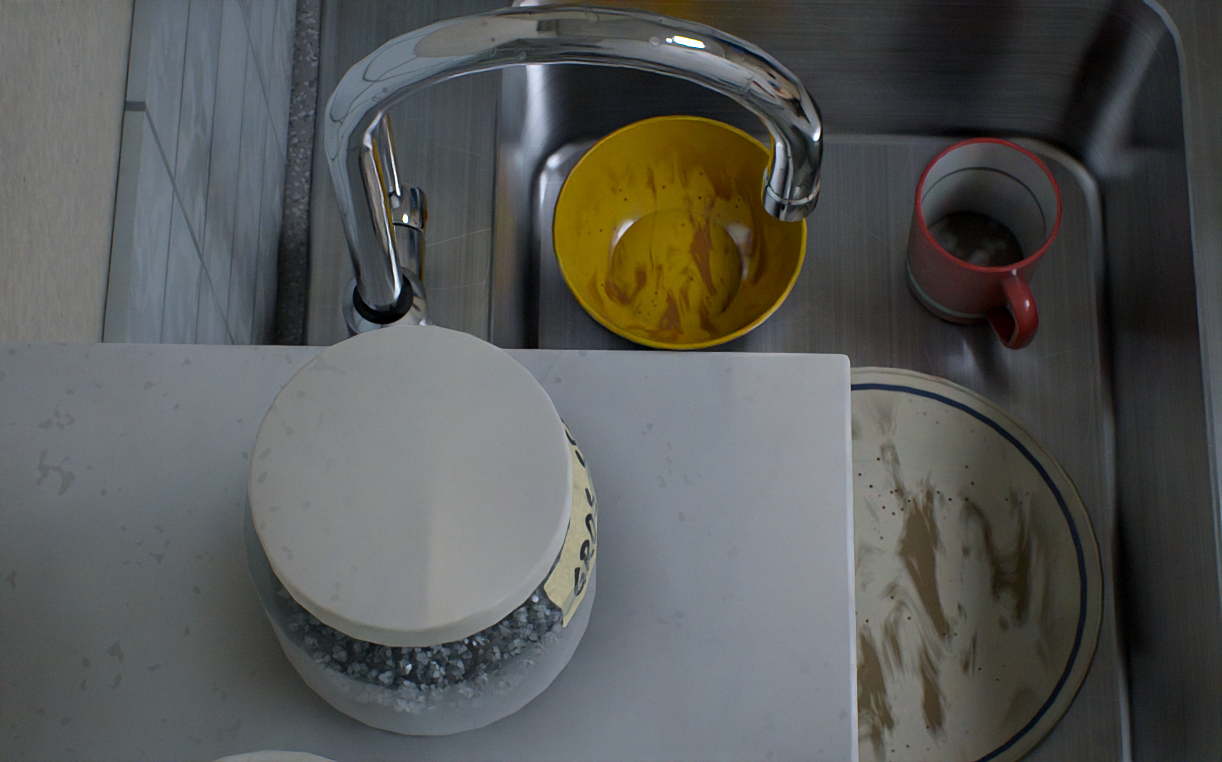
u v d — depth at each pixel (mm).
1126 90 1437
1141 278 1416
